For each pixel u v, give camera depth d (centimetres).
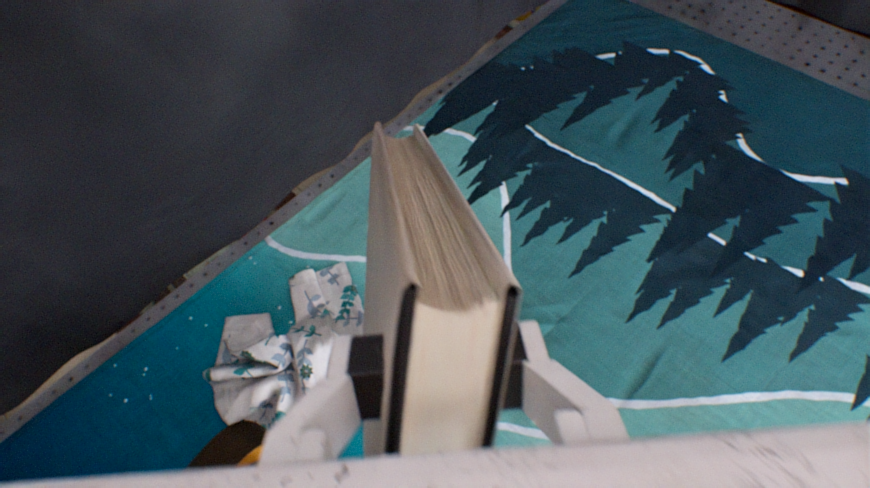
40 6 47.5
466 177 82.7
